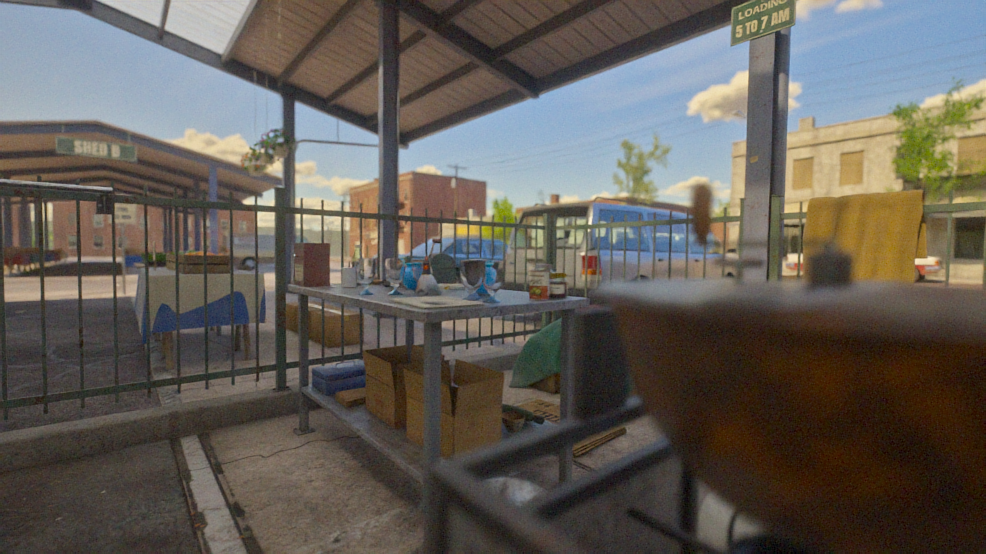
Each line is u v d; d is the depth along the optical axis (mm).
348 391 2195
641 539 844
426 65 8815
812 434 340
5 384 1984
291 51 9132
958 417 295
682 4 6106
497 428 1650
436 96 10041
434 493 543
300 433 2367
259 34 8692
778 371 341
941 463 307
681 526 940
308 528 1562
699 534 1151
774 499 390
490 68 7904
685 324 390
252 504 1707
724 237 2993
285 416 2631
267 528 1560
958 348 282
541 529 424
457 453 1530
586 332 697
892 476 321
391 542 1491
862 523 354
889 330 286
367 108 11288
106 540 1484
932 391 295
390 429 1815
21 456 1967
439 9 7064
